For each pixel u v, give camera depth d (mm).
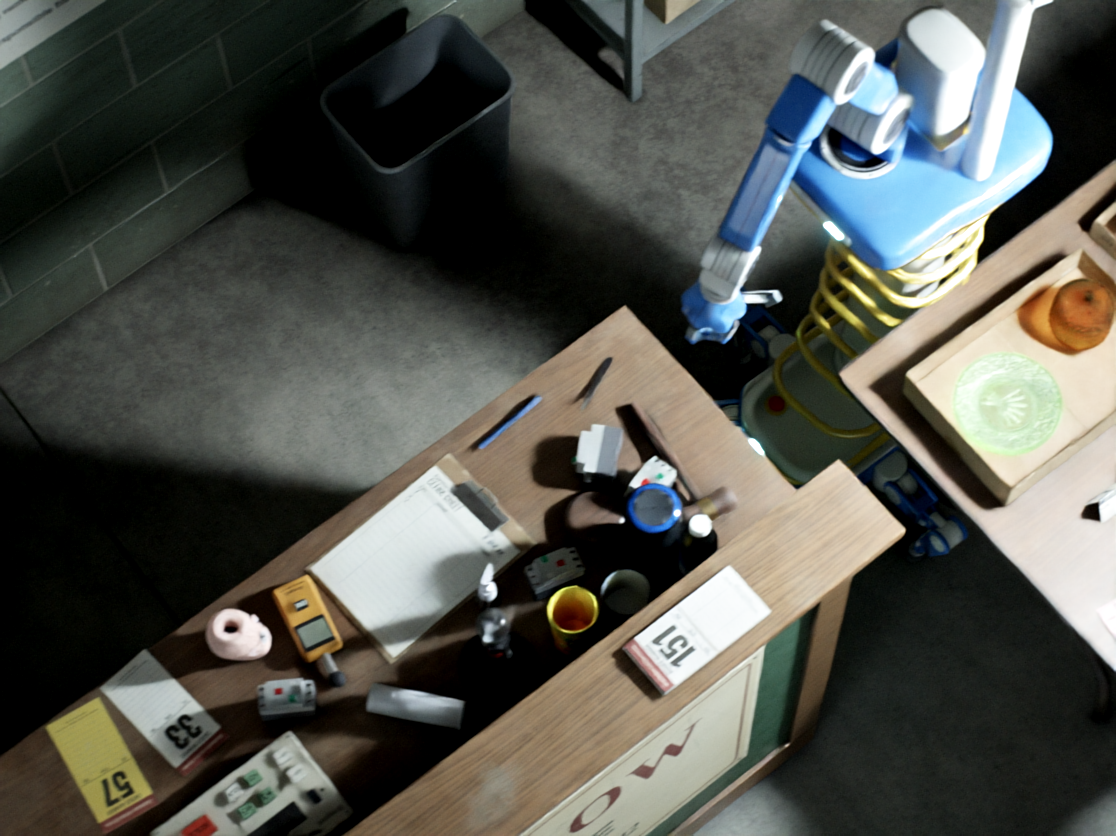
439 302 5370
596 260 5409
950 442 4354
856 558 3891
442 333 5336
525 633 4059
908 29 3918
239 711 4007
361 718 3998
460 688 4018
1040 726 4903
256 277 5408
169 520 5149
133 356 5326
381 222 5374
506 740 3767
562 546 4128
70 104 4803
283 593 4069
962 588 5043
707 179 5497
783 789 4858
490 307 5362
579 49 5662
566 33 5683
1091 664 4755
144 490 5181
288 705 3943
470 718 3994
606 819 4253
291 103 5344
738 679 4141
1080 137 5530
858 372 4437
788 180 3680
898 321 4502
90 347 5339
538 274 5397
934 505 4876
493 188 5468
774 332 5033
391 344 5326
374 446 5217
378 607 4080
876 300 4598
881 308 4601
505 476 4188
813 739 4904
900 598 5036
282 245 5444
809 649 4319
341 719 3997
